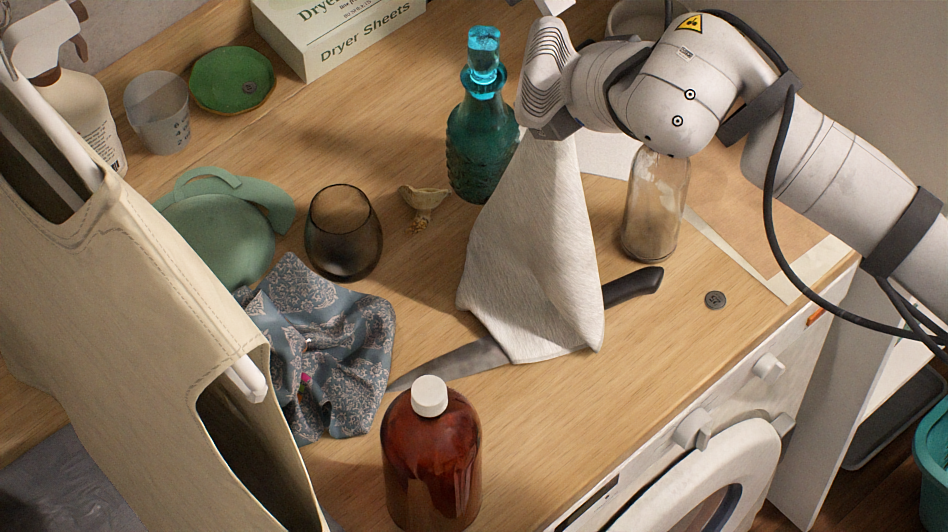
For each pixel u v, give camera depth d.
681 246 1.809
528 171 1.587
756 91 1.190
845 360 2.172
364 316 1.724
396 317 1.762
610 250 1.806
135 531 1.566
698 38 1.178
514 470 1.670
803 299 1.781
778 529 2.596
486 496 1.655
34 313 1.157
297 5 1.911
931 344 1.181
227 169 1.862
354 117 1.900
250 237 1.774
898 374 2.333
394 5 1.926
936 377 2.709
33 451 1.607
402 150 1.875
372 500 1.653
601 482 1.745
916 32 1.670
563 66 1.339
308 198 1.842
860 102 1.812
